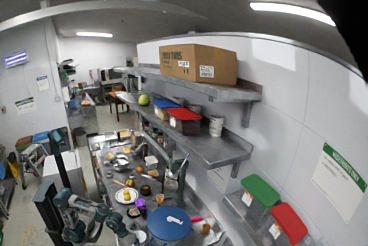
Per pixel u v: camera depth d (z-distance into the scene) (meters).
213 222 1.134
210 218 1.168
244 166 0.779
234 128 0.787
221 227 1.051
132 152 2.007
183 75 0.679
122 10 2.576
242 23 1.513
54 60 3.010
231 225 0.958
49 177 2.056
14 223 2.646
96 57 6.736
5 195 2.964
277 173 0.557
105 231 2.384
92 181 3.287
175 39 0.973
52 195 1.244
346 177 0.174
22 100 3.321
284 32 0.923
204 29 2.646
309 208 0.378
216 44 0.653
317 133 0.295
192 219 1.243
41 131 3.828
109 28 4.345
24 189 3.313
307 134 0.348
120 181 1.749
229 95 0.510
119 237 0.960
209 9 1.565
